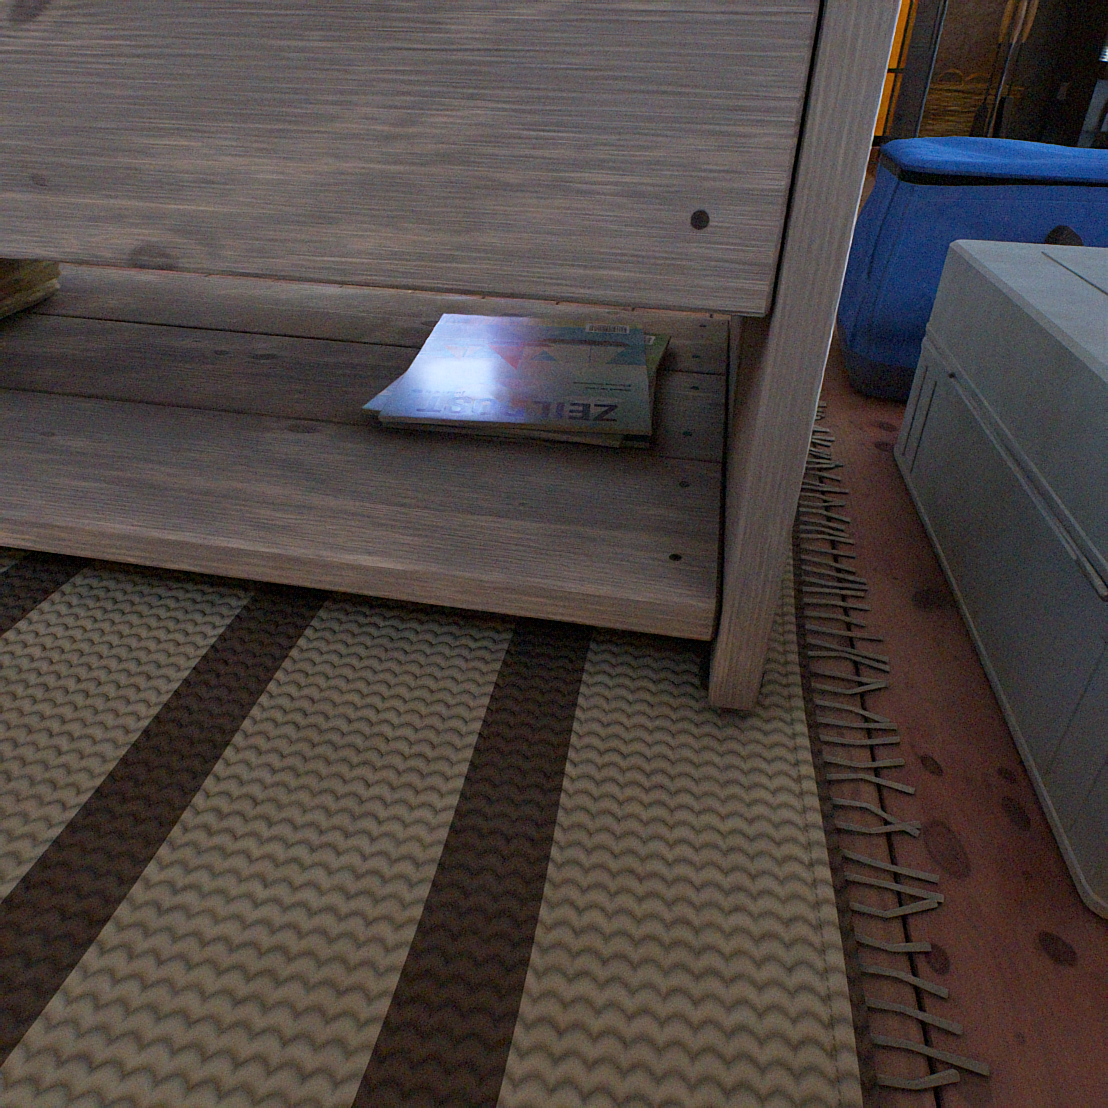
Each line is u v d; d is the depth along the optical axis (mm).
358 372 764
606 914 385
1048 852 430
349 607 584
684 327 914
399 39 340
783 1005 351
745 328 593
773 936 378
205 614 572
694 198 350
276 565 508
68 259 419
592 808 437
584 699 509
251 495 557
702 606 465
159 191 392
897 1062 338
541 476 593
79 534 525
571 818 431
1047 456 493
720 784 453
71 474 575
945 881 413
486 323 850
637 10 320
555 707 502
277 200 383
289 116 364
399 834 420
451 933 374
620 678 527
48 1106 310
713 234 356
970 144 990
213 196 388
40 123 386
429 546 507
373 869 402
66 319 876
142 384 722
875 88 318
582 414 650
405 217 376
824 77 319
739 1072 328
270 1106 312
